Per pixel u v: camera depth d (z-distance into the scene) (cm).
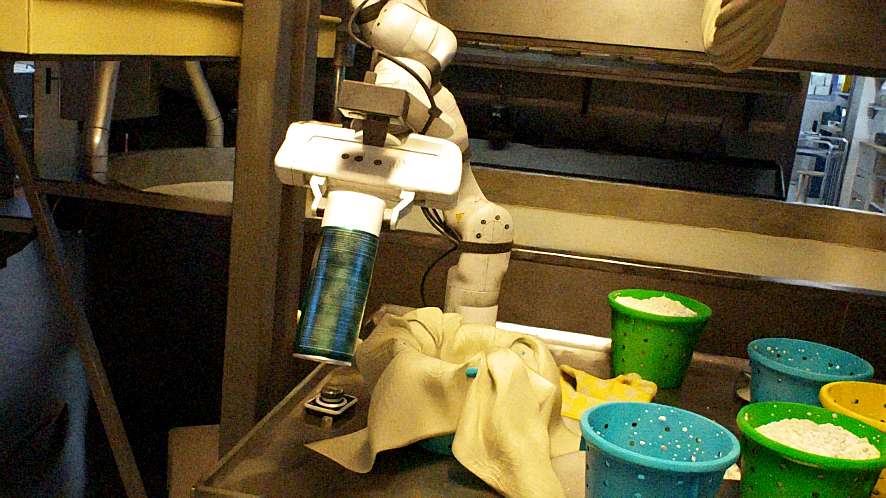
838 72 298.9
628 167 525.6
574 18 305.5
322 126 104.6
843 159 798.8
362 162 101.5
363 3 134.0
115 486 277.2
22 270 494.5
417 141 102.6
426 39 113.2
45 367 364.0
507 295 266.1
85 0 104.2
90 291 323.4
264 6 133.2
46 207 157.3
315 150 102.3
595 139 573.0
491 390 127.4
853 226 400.7
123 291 302.8
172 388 297.2
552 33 308.0
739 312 253.9
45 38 98.2
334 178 101.6
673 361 170.2
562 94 571.3
